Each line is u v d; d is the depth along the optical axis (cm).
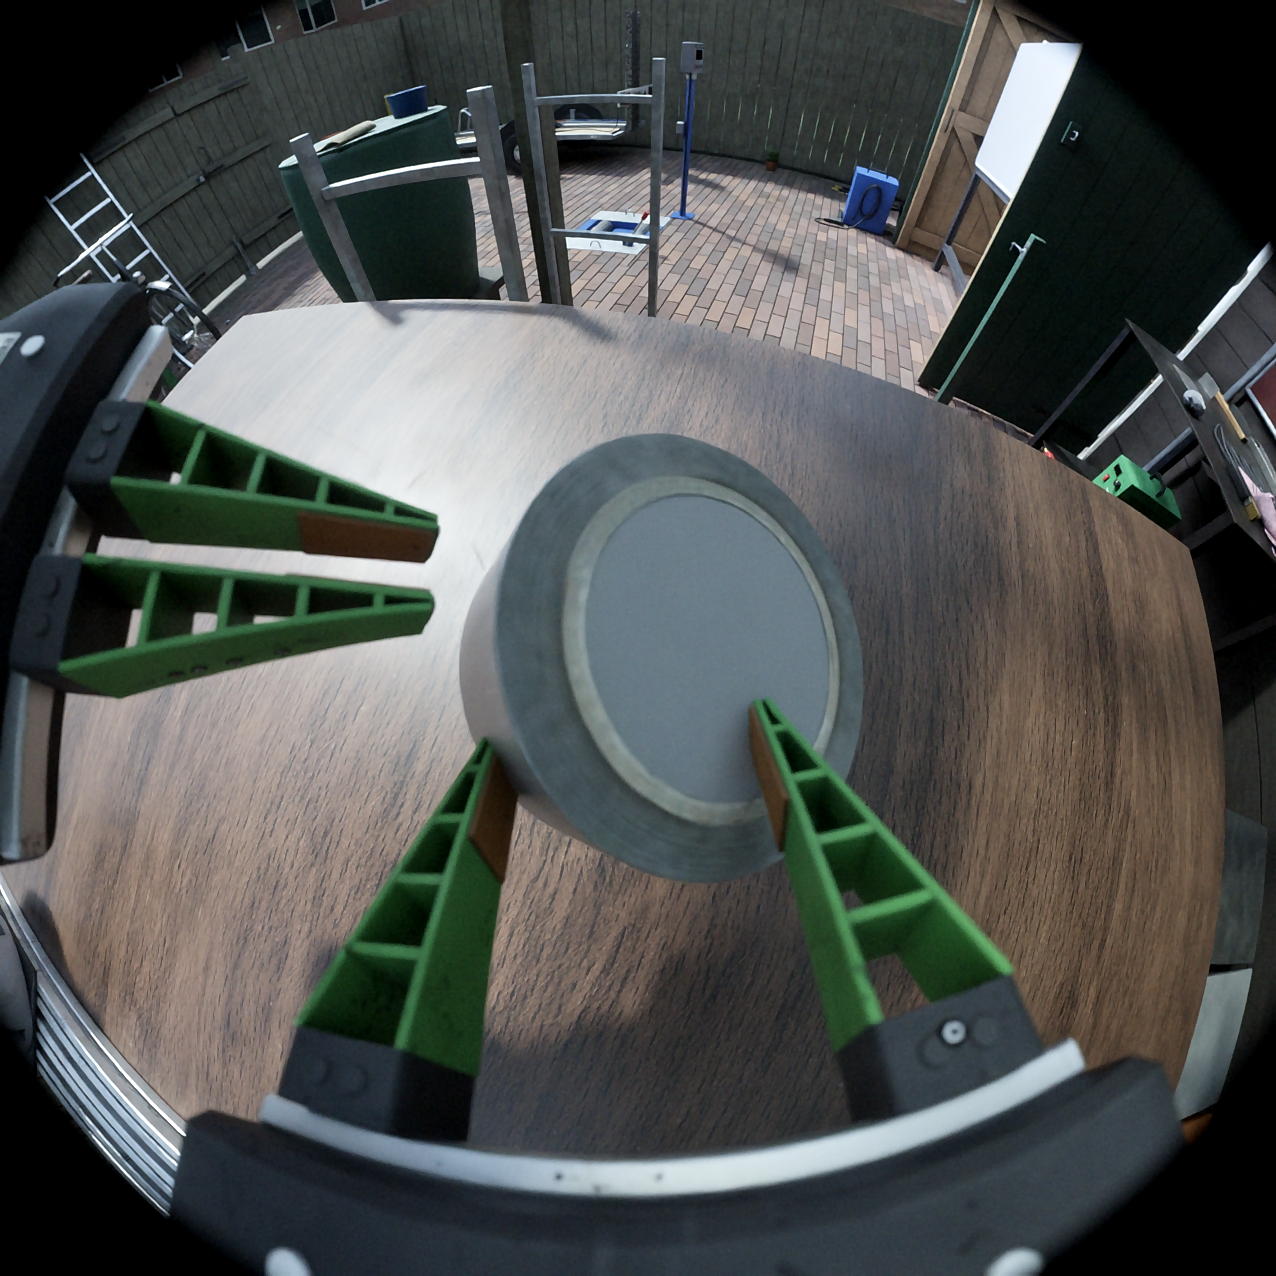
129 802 30.2
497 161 38.7
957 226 178.6
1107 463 131.6
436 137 70.0
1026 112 80.4
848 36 150.3
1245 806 52.8
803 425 46.0
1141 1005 22.8
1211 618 76.7
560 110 265.7
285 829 30.9
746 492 12.4
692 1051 26.0
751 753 10.6
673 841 9.0
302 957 27.2
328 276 93.6
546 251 113.4
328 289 200.5
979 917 28.7
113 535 6.0
